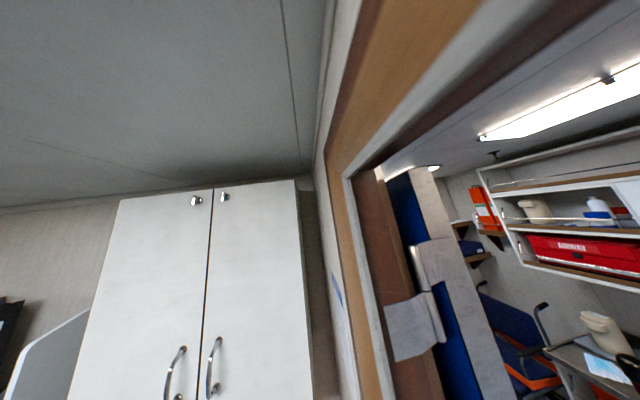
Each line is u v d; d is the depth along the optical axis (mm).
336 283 370
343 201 209
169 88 268
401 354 161
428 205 237
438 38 53
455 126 594
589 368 934
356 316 179
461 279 206
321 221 623
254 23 198
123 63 220
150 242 488
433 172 1636
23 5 157
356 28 93
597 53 337
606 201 1036
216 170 669
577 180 961
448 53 53
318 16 201
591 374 906
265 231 532
